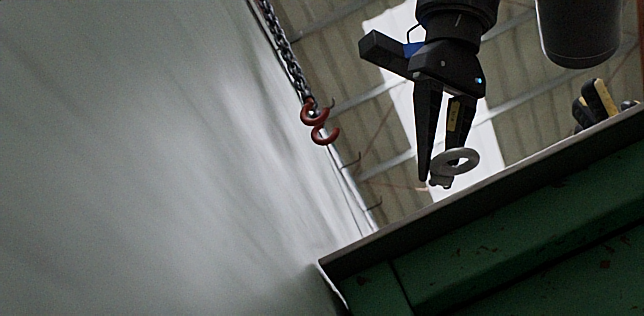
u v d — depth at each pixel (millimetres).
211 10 682
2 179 148
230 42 713
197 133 357
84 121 211
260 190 464
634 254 562
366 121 7509
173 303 212
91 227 180
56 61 212
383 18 6769
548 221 554
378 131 7465
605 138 552
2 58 176
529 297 571
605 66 7920
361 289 571
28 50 195
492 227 568
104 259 179
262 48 1144
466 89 730
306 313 417
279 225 473
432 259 570
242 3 1186
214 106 444
